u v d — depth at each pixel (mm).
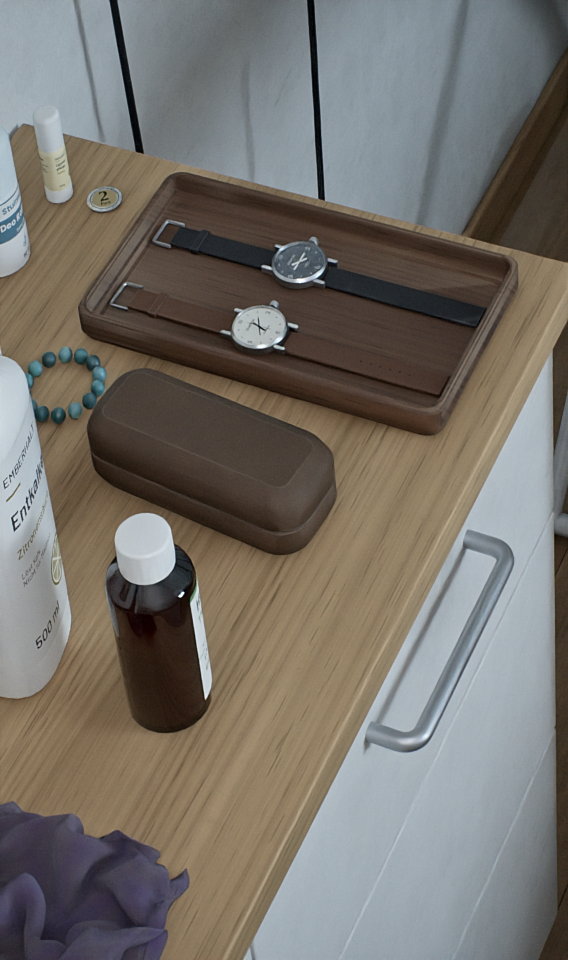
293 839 1354
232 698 1413
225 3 2082
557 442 2548
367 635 1435
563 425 2543
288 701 1408
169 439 1486
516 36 2838
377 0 2406
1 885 1328
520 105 2913
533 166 2973
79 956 1254
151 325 1624
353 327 1604
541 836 1982
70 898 1315
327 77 2332
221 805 1363
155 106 2002
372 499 1508
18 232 1665
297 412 1565
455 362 1573
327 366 1582
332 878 1489
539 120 2957
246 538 1478
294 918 1438
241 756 1384
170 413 1501
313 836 1436
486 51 2750
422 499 1504
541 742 1908
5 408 1309
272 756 1382
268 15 2171
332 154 2389
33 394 1599
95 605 1471
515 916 1961
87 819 1365
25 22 1773
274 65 2208
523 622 1772
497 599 1550
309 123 2316
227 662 1432
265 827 1350
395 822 1587
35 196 1735
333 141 2384
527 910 1996
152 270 1661
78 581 1485
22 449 1330
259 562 1482
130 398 1514
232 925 1309
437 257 1637
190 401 1507
